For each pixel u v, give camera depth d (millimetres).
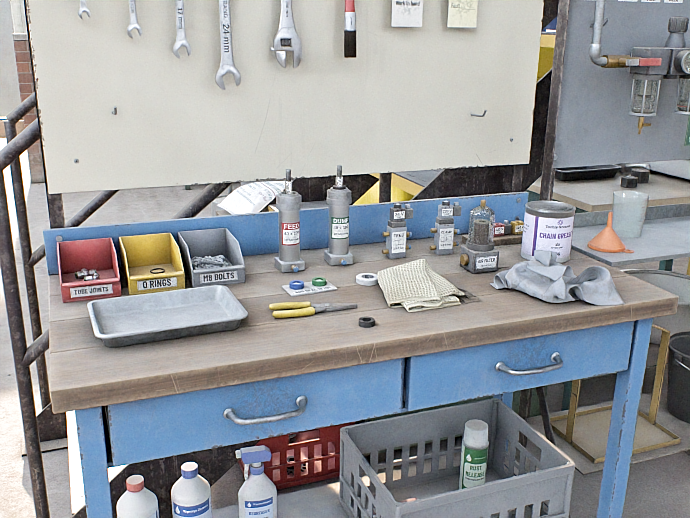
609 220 1834
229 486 2304
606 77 1937
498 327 1360
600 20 1743
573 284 1515
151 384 1145
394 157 1765
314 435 2583
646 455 2022
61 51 1436
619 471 1646
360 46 1652
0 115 8941
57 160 1493
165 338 1261
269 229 1723
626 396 1585
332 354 1248
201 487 1665
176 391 1164
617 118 1990
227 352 1223
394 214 1685
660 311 1501
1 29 8673
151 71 1507
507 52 1791
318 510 1880
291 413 1239
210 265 1599
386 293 1454
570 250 1726
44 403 2489
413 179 2041
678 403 2195
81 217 2350
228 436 1256
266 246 1733
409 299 1415
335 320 1360
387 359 1292
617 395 1611
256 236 1717
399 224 1697
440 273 1623
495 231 1837
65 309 1393
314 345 1254
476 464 1860
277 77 1605
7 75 8839
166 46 1503
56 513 2167
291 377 1266
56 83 1450
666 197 2465
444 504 1600
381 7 1643
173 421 1210
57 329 1303
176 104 1545
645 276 3136
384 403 1354
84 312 1380
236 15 1535
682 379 2159
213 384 1184
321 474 2332
